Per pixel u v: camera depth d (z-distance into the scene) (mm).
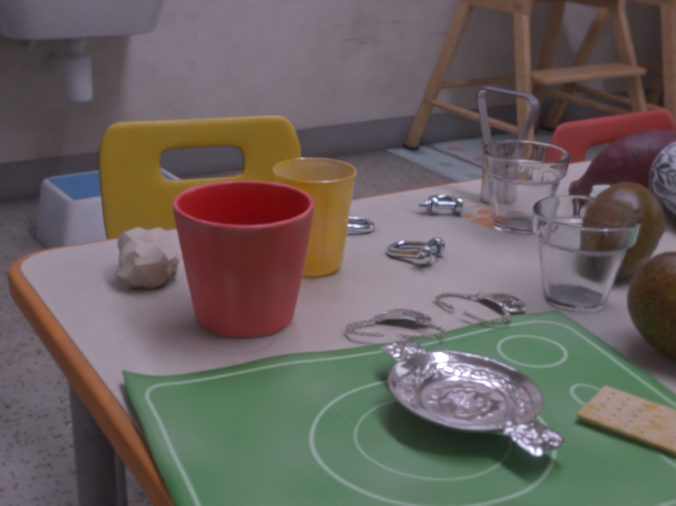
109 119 2586
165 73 2627
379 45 2973
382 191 2685
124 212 1235
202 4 2617
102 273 812
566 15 3352
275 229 663
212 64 2693
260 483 536
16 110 2445
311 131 2936
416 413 573
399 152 3071
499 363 642
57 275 804
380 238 916
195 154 2750
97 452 878
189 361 671
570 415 617
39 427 1489
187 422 591
